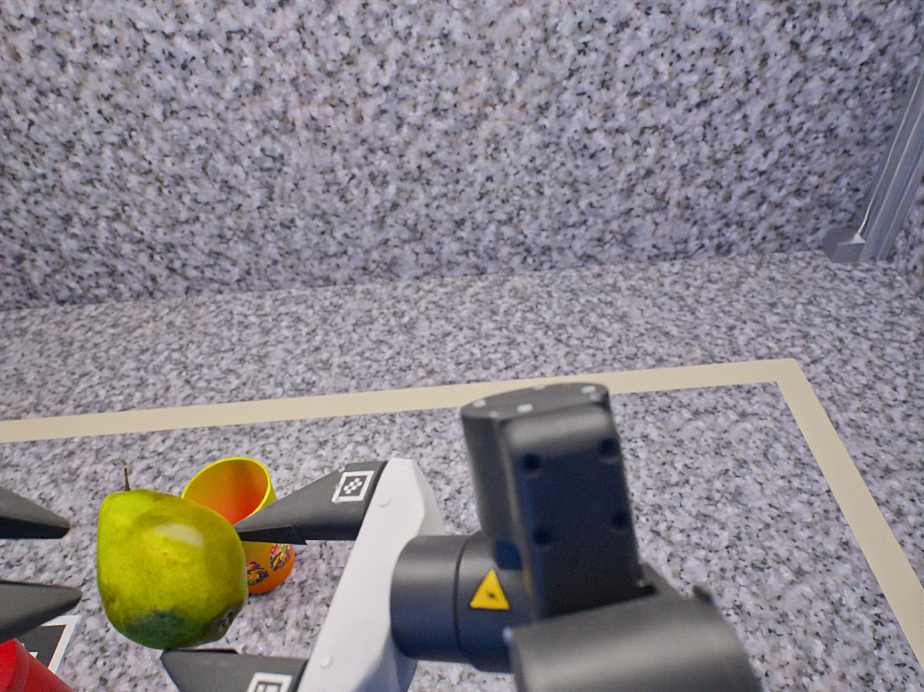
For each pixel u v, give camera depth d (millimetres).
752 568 642
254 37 781
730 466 731
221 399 864
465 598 250
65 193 909
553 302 963
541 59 808
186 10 759
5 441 835
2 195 908
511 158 895
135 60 794
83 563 698
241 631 631
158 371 912
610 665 168
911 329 870
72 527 732
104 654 624
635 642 173
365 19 771
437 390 848
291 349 927
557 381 845
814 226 983
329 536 337
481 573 252
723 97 847
